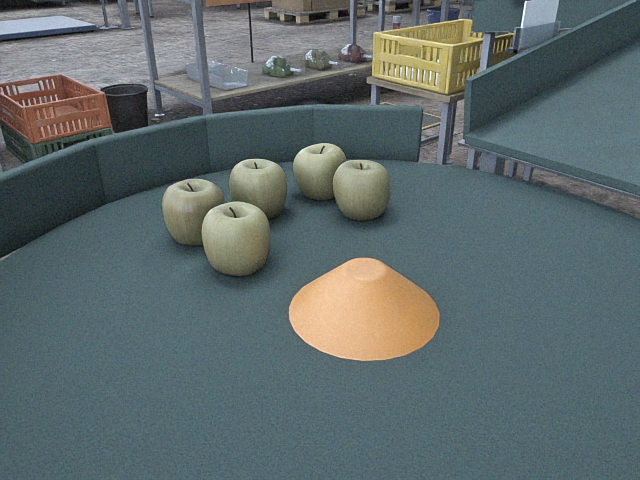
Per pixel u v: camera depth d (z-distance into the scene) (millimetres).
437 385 463
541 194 796
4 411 441
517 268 623
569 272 615
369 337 497
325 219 732
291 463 396
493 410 439
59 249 667
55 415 437
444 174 864
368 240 681
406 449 406
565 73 1019
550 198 784
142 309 559
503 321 538
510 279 603
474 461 397
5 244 670
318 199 779
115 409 442
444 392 456
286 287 592
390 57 2241
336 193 714
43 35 6557
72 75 4784
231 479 385
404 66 2205
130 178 810
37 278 611
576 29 989
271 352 501
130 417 435
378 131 913
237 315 549
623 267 623
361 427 424
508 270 619
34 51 5773
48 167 700
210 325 536
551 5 957
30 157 2774
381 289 513
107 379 472
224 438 416
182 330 529
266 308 559
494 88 885
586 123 864
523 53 913
